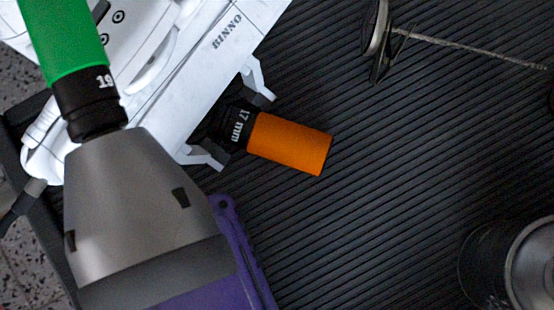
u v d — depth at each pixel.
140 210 0.433
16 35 0.540
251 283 0.607
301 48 0.702
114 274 0.429
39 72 1.709
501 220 0.682
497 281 0.543
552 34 0.700
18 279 1.676
